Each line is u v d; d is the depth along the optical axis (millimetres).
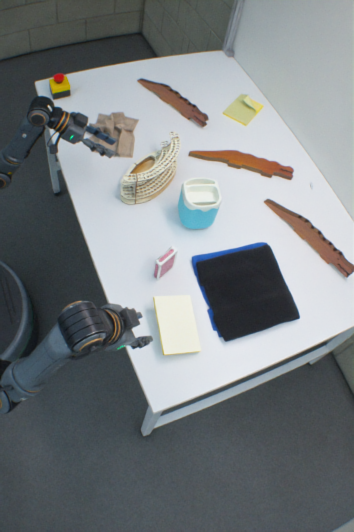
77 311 670
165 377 1083
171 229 1286
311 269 1296
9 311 1557
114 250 1226
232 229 1318
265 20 1449
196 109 1454
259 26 1498
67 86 1446
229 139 1495
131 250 1234
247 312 1168
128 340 775
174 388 1074
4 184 1273
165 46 2595
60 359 706
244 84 1663
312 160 1670
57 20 2510
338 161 1386
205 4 1967
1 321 1535
